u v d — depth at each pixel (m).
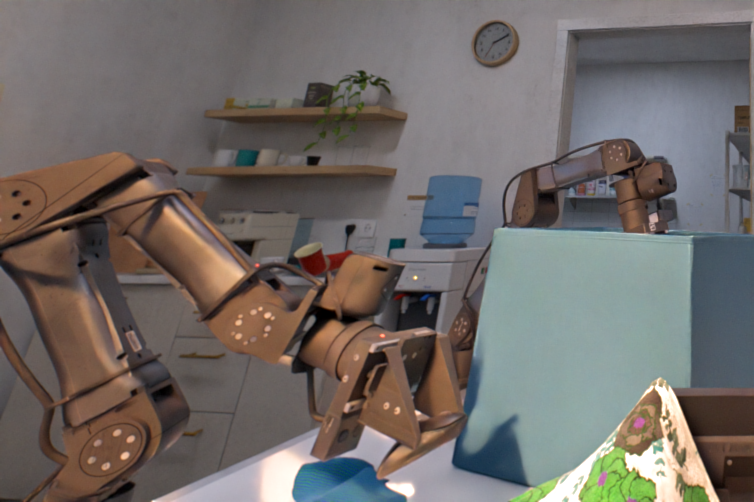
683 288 0.754
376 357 0.624
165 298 2.403
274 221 2.600
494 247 0.917
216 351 2.289
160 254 0.636
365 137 3.010
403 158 2.928
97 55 2.710
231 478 0.823
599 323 0.795
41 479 2.285
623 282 0.796
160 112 2.934
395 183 2.895
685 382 0.719
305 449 0.912
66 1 2.618
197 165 3.088
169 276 0.640
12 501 2.355
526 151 2.796
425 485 0.785
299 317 0.649
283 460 0.875
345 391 0.605
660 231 1.080
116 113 2.769
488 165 2.817
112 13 2.768
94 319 0.610
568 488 0.544
